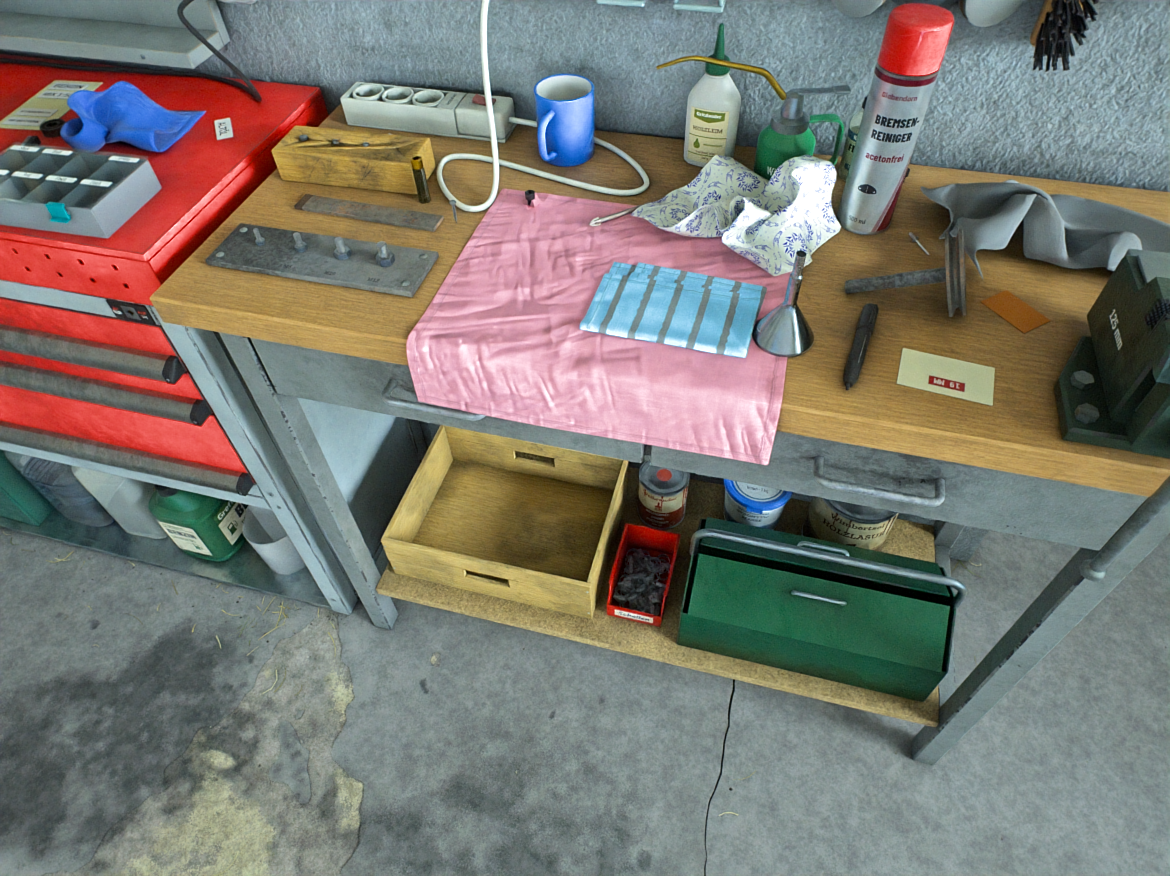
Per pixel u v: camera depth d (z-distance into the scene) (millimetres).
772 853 1293
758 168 983
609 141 1081
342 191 1014
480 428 969
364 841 1321
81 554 1721
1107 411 703
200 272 907
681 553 1495
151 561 1689
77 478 1634
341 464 1465
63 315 1041
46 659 1557
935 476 819
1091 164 976
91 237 926
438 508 1572
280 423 1084
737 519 1482
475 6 1028
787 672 1333
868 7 856
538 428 938
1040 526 835
